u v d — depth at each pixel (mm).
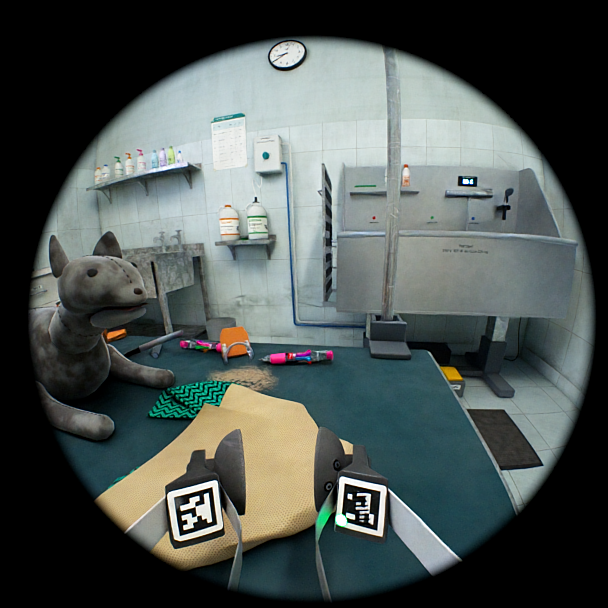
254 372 401
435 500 184
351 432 268
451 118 1524
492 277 1188
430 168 1619
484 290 1214
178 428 275
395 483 204
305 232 1941
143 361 444
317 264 2000
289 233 1924
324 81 1586
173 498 75
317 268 2010
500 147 1510
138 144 1937
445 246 1187
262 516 165
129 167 1874
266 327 2250
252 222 1825
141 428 272
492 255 1157
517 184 1533
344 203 1695
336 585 129
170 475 205
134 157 1971
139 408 308
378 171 1686
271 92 1665
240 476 98
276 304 2166
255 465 218
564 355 1401
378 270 1279
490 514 163
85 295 223
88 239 2117
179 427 277
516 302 1200
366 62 1491
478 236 1135
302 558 148
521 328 1863
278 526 156
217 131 1805
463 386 1409
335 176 1780
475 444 238
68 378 275
